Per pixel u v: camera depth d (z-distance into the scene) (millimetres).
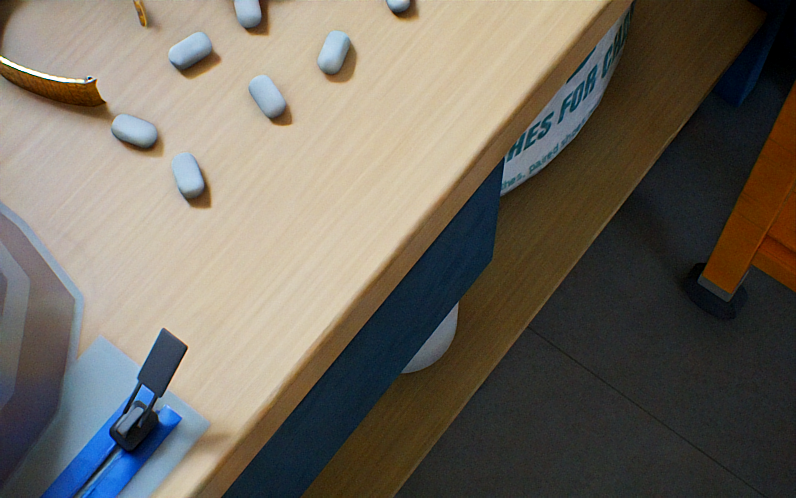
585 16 680
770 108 1681
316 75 669
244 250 632
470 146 652
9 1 688
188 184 634
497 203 740
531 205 1416
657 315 1577
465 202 678
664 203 1633
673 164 1653
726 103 1685
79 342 616
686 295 1586
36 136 658
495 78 666
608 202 1416
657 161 1655
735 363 1553
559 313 1580
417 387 1340
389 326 700
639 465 1508
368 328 668
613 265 1602
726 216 1625
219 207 641
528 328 1573
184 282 627
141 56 674
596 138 1445
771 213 1308
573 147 1441
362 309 635
